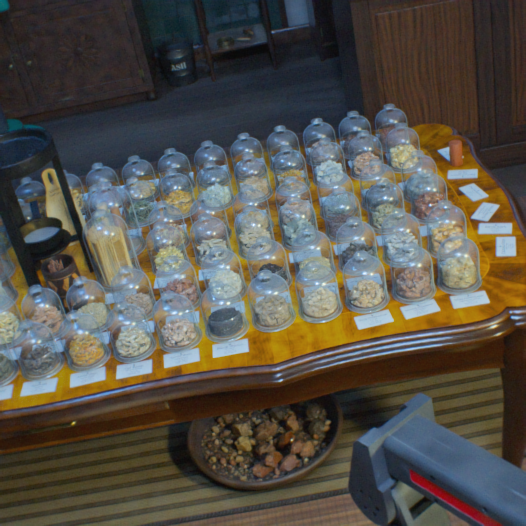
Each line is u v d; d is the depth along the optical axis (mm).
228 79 5171
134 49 4904
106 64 4939
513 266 1916
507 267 1917
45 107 5045
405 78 3533
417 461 777
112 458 2710
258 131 4504
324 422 2637
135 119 4911
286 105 4715
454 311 1823
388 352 1787
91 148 4688
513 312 1796
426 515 859
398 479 818
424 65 3509
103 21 4797
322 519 2383
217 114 4771
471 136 3703
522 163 3781
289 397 1908
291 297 1962
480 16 3410
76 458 2736
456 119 3655
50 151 1965
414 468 783
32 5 4709
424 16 3395
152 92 5065
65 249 2309
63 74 4948
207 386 1793
